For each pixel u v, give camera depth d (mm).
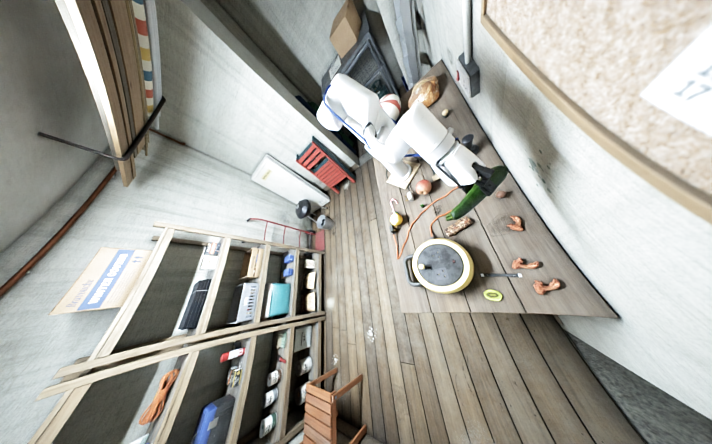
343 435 1613
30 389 1200
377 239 2066
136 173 1742
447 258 661
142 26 1136
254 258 1908
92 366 1079
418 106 350
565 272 512
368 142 484
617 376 895
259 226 2471
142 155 1820
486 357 1172
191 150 2149
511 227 602
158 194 1793
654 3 194
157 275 1607
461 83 690
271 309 1879
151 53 1299
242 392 1471
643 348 452
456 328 1309
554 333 1016
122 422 1336
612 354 612
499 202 654
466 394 1193
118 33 942
